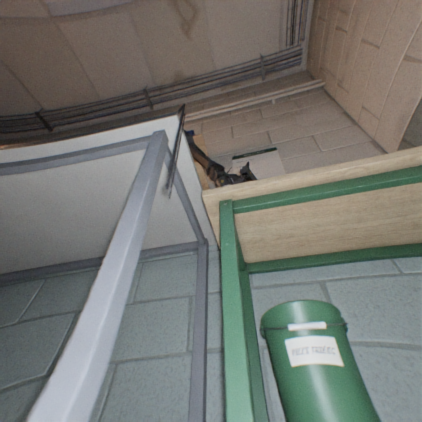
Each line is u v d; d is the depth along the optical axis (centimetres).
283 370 57.1
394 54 125.8
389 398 70.0
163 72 249.4
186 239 114.4
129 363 89.0
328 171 70.1
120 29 229.5
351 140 150.5
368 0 147.4
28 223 106.7
